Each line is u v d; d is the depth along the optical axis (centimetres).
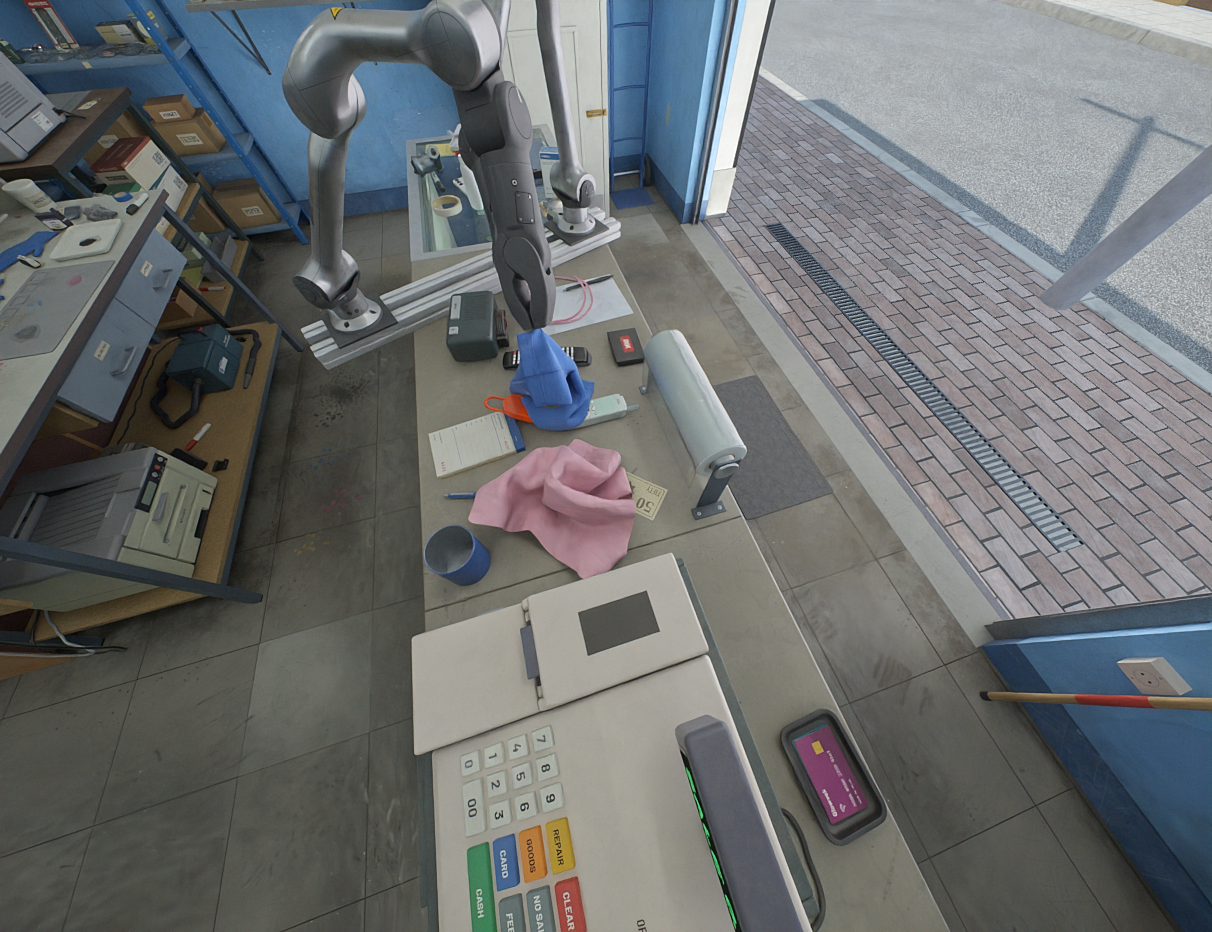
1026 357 211.5
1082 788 117.2
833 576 150.2
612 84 245.5
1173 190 180.3
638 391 79.3
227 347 174.8
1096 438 184.1
